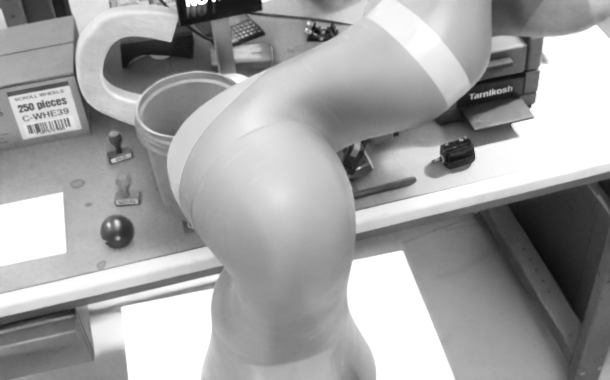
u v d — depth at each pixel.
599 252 2.116
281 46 1.809
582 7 0.905
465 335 2.310
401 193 1.472
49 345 1.441
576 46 1.752
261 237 0.850
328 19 1.873
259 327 0.966
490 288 2.420
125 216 1.474
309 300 0.917
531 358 2.240
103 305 2.464
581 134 1.553
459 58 0.882
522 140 1.550
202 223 0.892
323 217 0.861
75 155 1.599
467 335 2.310
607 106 1.604
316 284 0.897
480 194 1.469
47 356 1.506
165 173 1.375
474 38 0.887
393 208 1.450
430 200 1.458
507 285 2.424
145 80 1.754
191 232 1.434
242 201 0.850
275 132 0.882
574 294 2.310
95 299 1.451
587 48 1.745
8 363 1.492
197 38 1.852
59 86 1.552
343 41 0.905
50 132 1.618
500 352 2.262
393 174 1.507
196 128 0.927
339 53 0.898
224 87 1.411
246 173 0.855
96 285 1.375
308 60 0.915
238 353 1.035
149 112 1.403
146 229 1.448
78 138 1.634
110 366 2.308
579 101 1.619
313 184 0.859
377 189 1.468
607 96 1.625
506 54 1.511
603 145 1.528
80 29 3.535
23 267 1.402
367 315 1.261
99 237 1.442
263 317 0.943
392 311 1.263
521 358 2.243
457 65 0.884
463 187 1.476
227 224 0.863
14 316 1.427
